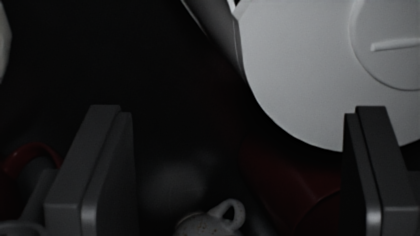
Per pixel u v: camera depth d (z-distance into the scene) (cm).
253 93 32.9
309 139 35.7
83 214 12.0
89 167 12.8
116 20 55.6
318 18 32.0
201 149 65.3
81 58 56.3
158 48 58.2
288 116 34.4
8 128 57.3
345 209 14.7
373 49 33.4
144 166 64.1
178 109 62.1
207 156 65.9
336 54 33.4
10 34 32.1
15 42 53.6
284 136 63.7
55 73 56.2
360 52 33.4
